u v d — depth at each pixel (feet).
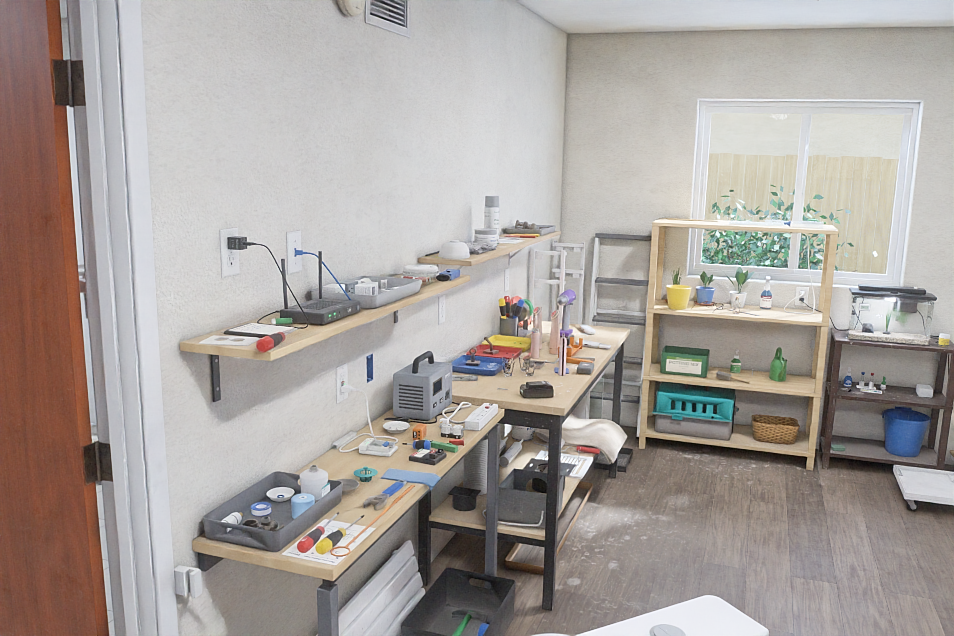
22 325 5.655
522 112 13.786
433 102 10.121
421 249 10.153
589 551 11.806
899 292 14.480
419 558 10.722
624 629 5.371
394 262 9.431
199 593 6.116
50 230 5.414
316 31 7.405
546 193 15.755
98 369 5.691
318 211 7.717
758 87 15.333
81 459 5.705
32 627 6.204
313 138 7.519
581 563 11.450
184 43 5.754
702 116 16.037
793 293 15.803
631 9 13.444
